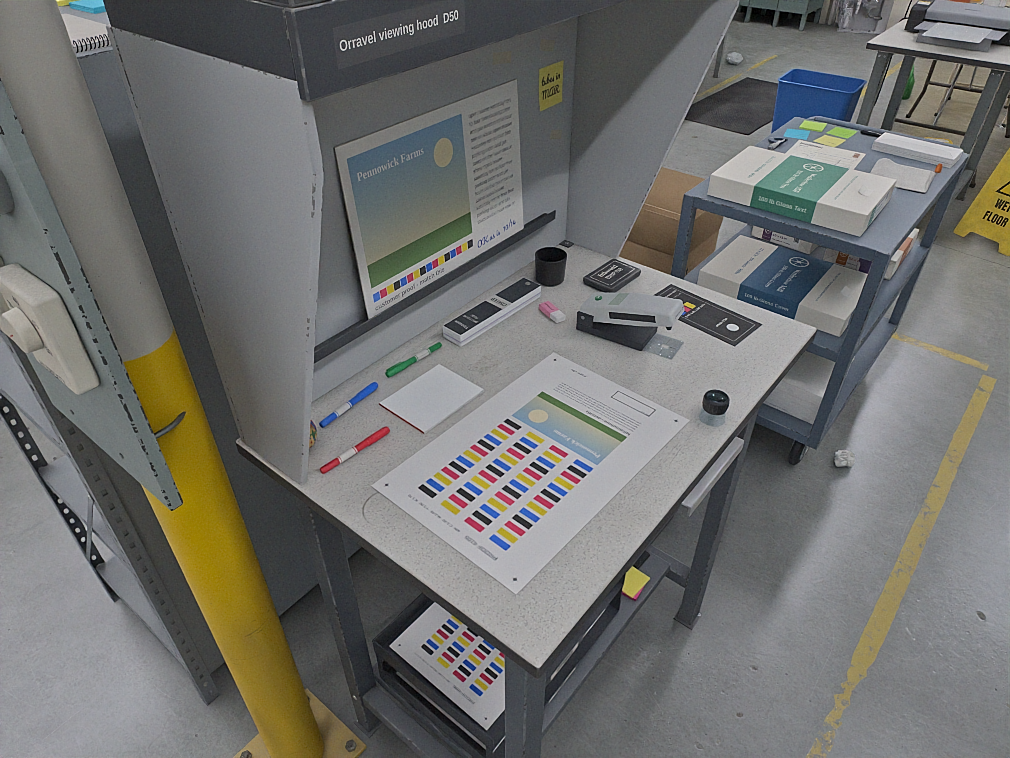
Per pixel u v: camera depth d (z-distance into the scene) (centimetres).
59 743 168.1
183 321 127.3
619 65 132.3
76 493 163.0
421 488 103.3
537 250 146.3
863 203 187.2
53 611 195.8
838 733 168.8
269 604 128.0
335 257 109.7
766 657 183.9
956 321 302.8
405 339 131.2
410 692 151.6
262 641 128.4
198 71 66.6
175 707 174.6
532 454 108.6
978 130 324.6
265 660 131.6
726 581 202.0
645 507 100.3
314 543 125.6
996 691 176.5
